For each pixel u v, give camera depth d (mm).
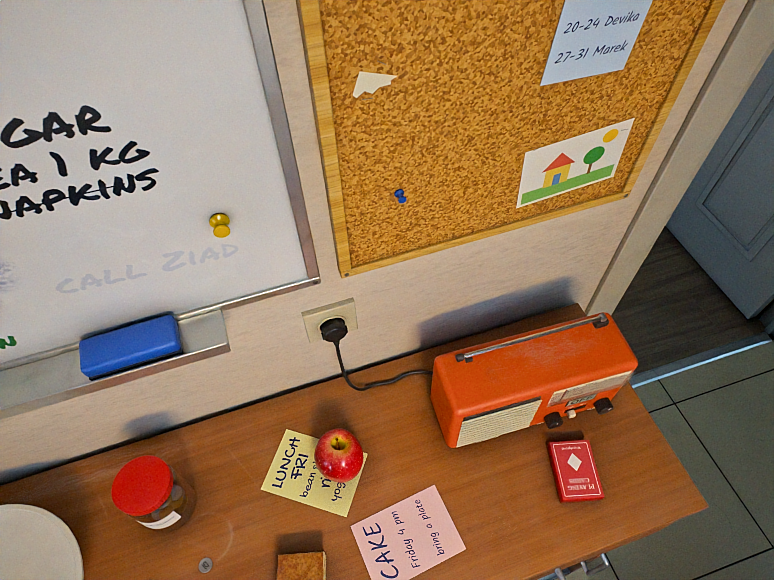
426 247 789
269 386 1001
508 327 1084
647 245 1022
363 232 722
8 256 573
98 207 561
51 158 504
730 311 2092
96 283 642
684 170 863
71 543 807
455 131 635
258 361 921
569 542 871
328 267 783
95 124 492
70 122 483
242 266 700
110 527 892
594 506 900
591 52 608
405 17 505
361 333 960
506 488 916
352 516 895
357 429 974
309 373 1012
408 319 975
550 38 577
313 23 476
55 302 645
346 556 863
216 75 492
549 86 629
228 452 955
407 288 894
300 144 598
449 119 618
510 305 1062
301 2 459
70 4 414
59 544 808
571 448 932
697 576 1609
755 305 2008
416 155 644
